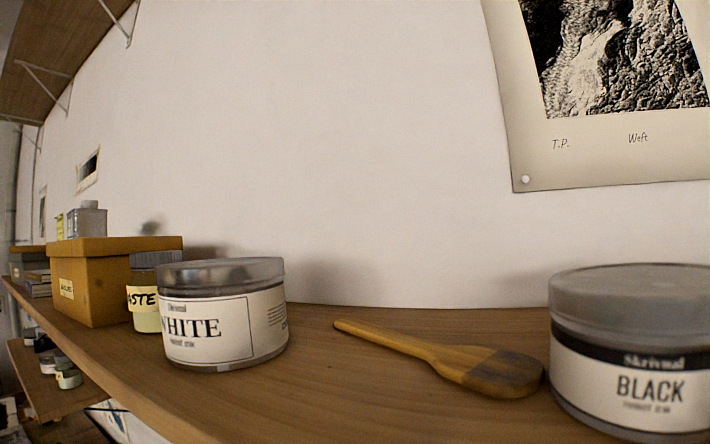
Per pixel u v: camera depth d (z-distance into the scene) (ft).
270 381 0.538
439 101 1.047
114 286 0.920
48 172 3.884
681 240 0.677
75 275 0.880
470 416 0.377
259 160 1.428
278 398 0.471
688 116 0.649
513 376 0.427
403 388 0.488
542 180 0.875
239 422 0.392
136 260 0.810
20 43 2.376
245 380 0.539
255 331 0.623
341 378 0.546
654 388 0.228
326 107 1.263
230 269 0.597
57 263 1.000
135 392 0.453
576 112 0.825
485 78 0.972
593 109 0.800
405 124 1.105
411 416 0.398
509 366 0.464
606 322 0.282
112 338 0.742
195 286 0.566
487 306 0.961
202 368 0.562
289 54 1.371
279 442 0.347
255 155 1.441
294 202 1.324
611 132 0.776
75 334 0.740
